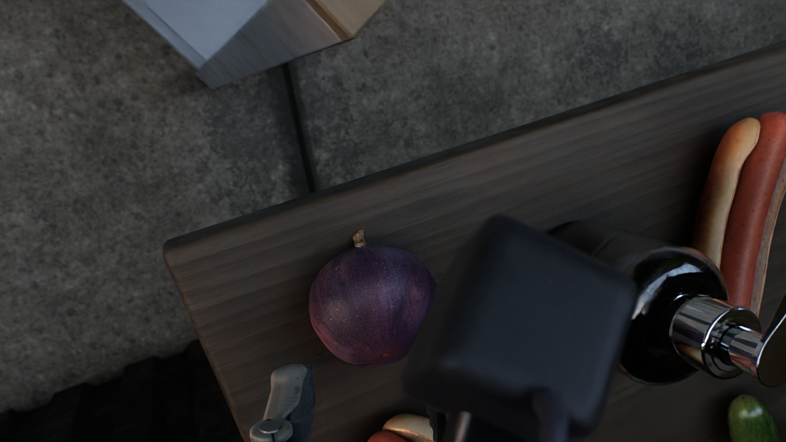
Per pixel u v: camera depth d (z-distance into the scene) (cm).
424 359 8.8
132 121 110.8
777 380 26.3
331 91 122.2
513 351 8.6
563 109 141.7
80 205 110.6
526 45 135.1
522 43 134.7
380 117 126.8
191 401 101.5
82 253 112.3
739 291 39.6
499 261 8.9
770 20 157.9
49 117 106.2
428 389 9.4
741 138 37.7
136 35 108.3
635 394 43.0
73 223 110.8
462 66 130.9
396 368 35.9
